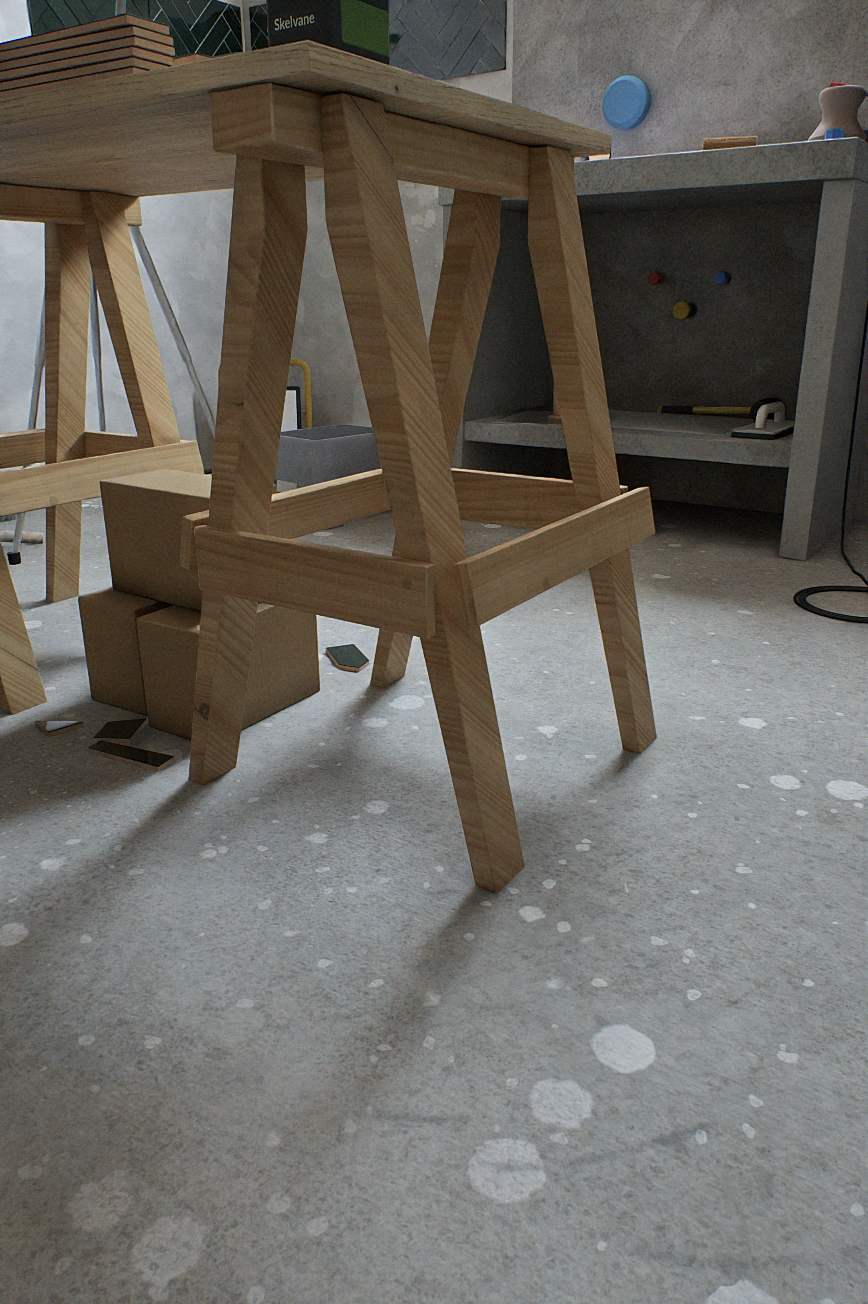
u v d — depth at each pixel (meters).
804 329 2.438
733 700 1.407
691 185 2.020
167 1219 0.620
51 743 1.287
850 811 1.103
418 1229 0.612
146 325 1.584
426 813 1.105
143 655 1.293
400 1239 0.606
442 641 0.901
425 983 0.832
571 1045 0.762
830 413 2.066
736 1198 0.632
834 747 1.259
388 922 0.913
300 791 1.157
